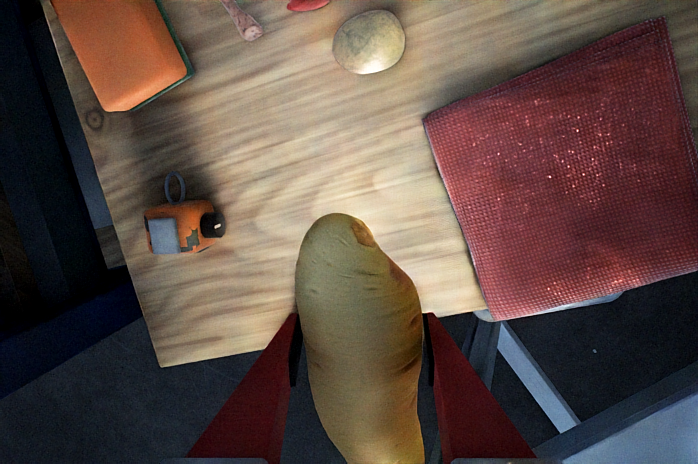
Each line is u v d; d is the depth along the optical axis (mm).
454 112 465
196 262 559
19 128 688
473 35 457
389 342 226
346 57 441
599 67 432
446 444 191
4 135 755
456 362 220
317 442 1541
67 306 563
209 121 528
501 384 1383
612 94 432
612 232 446
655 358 1283
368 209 505
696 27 418
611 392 1321
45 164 712
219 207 541
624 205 445
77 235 734
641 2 423
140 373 1646
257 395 206
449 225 490
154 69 486
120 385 1672
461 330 1383
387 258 240
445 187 481
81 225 744
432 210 491
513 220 465
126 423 1692
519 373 1224
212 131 529
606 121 437
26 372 498
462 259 492
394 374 231
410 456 258
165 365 590
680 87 426
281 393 209
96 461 1748
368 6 473
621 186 444
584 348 1318
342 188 508
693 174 429
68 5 495
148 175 554
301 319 237
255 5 497
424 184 489
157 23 496
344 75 489
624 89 430
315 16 486
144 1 491
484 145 463
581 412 1347
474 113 460
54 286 780
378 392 232
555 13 439
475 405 198
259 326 554
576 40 439
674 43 423
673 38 423
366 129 492
